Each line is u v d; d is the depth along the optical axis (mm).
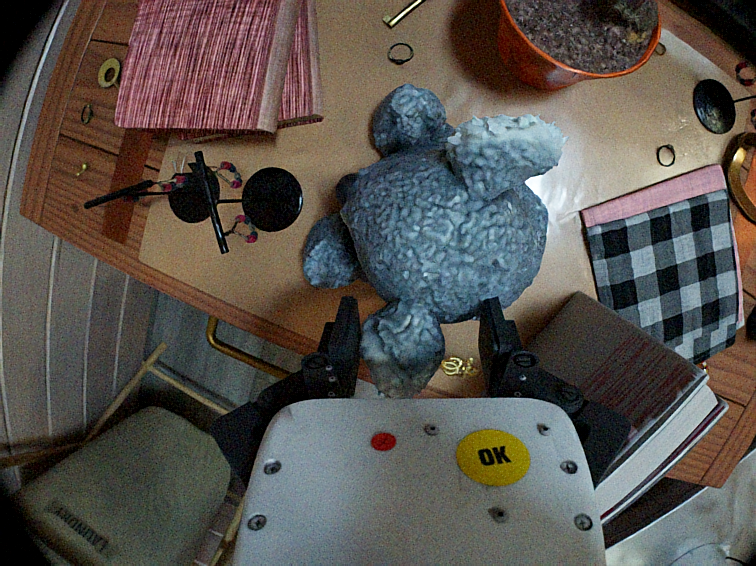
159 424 724
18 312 464
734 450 383
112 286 726
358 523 88
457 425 117
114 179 359
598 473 113
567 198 339
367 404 128
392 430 116
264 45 237
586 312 314
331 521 89
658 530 494
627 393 206
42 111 346
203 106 247
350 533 86
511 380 144
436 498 93
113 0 317
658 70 307
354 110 335
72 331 625
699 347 353
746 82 242
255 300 375
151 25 235
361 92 332
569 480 97
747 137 296
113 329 774
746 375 363
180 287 378
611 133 324
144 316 898
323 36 322
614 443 123
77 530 394
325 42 323
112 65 329
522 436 111
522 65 281
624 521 533
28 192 368
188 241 367
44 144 354
